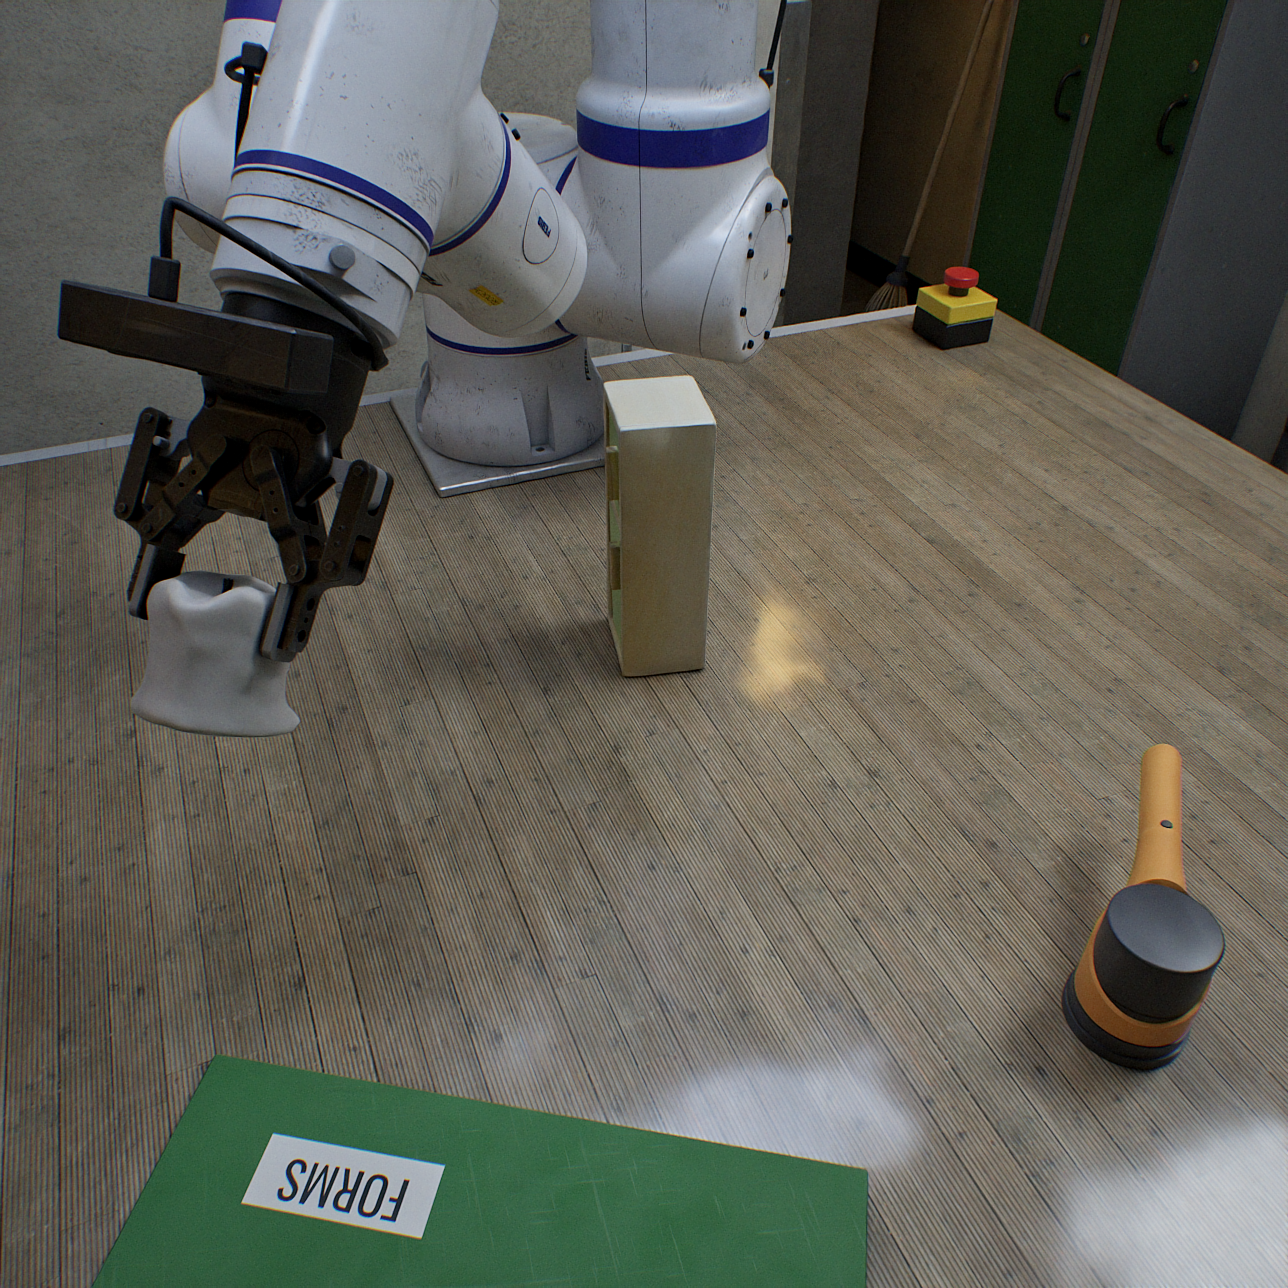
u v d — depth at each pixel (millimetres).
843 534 1010
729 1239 516
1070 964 645
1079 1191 542
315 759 776
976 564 973
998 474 1098
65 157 1281
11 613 908
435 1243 514
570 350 1062
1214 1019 617
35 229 1310
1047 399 1232
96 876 692
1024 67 2517
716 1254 511
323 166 508
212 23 1266
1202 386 2618
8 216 1291
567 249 691
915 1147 559
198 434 554
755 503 1052
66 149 1277
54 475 1086
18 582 942
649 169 860
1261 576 961
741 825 729
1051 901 681
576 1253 511
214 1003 621
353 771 766
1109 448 1142
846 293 3936
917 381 1266
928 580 953
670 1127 566
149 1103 575
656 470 740
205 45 1276
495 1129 557
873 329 1385
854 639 887
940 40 3394
